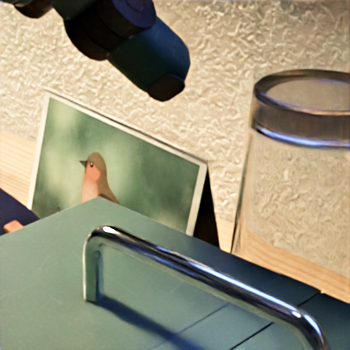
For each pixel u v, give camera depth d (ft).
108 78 2.352
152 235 1.490
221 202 2.218
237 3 2.017
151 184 1.770
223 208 2.220
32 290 1.332
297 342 1.230
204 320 1.273
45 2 1.578
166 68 1.478
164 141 1.734
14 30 2.543
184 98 2.201
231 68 2.081
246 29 2.021
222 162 2.180
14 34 2.548
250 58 2.037
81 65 2.404
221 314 1.287
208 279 1.145
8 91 2.638
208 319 1.275
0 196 1.759
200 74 2.146
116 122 1.833
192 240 1.478
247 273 1.389
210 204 1.715
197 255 1.435
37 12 1.597
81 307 1.295
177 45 1.491
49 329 1.244
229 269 1.399
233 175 2.169
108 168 1.857
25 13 1.595
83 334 1.236
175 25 2.153
